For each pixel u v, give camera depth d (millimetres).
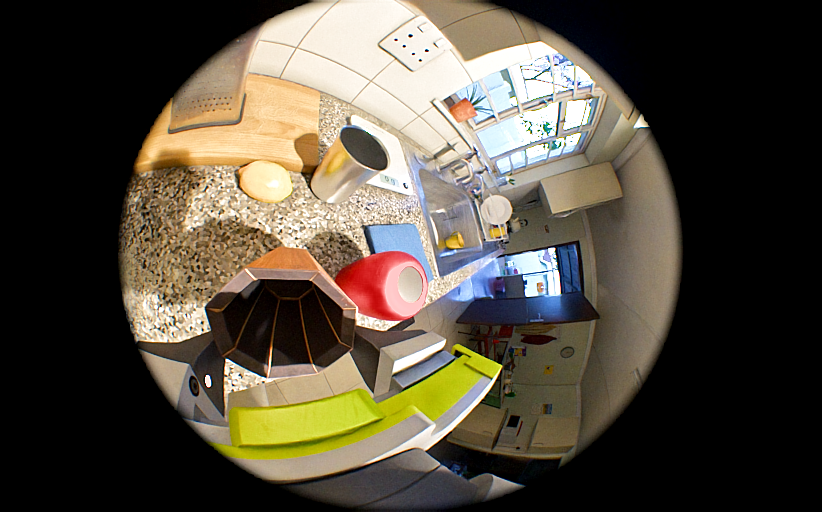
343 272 200
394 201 358
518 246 2364
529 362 2176
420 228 415
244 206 144
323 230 222
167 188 61
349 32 103
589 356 1321
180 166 70
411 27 103
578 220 1644
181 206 81
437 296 410
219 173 117
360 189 290
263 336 78
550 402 1374
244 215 144
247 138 128
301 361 78
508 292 4953
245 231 144
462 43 140
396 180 351
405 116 395
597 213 1176
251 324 75
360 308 164
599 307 1311
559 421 775
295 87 176
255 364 57
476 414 1594
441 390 52
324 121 248
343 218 251
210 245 110
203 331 85
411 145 490
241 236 139
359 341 83
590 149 560
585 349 1455
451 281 487
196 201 97
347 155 145
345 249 244
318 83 219
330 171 170
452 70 228
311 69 174
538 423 973
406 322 1544
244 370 103
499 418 1350
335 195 210
